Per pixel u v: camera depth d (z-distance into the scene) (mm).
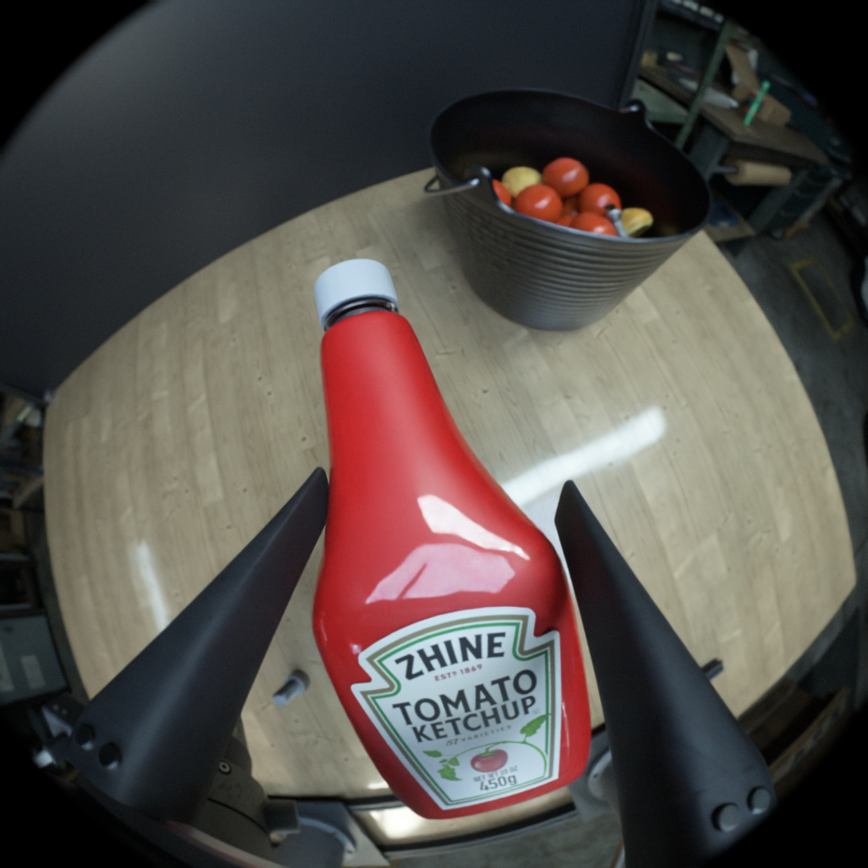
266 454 444
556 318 396
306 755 331
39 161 164
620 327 440
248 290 522
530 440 414
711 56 300
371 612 81
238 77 258
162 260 483
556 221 380
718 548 350
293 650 375
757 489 359
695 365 415
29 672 750
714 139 516
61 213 263
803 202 856
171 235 449
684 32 421
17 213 195
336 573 85
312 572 399
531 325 436
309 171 474
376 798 300
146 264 468
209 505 434
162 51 159
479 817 283
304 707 352
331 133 418
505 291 378
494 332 454
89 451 489
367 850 252
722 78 570
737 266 1256
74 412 522
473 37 300
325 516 103
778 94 447
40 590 1186
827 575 295
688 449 388
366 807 285
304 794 309
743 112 470
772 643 292
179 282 553
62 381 551
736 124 439
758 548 338
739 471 370
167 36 142
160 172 331
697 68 575
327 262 516
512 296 380
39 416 931
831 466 340
